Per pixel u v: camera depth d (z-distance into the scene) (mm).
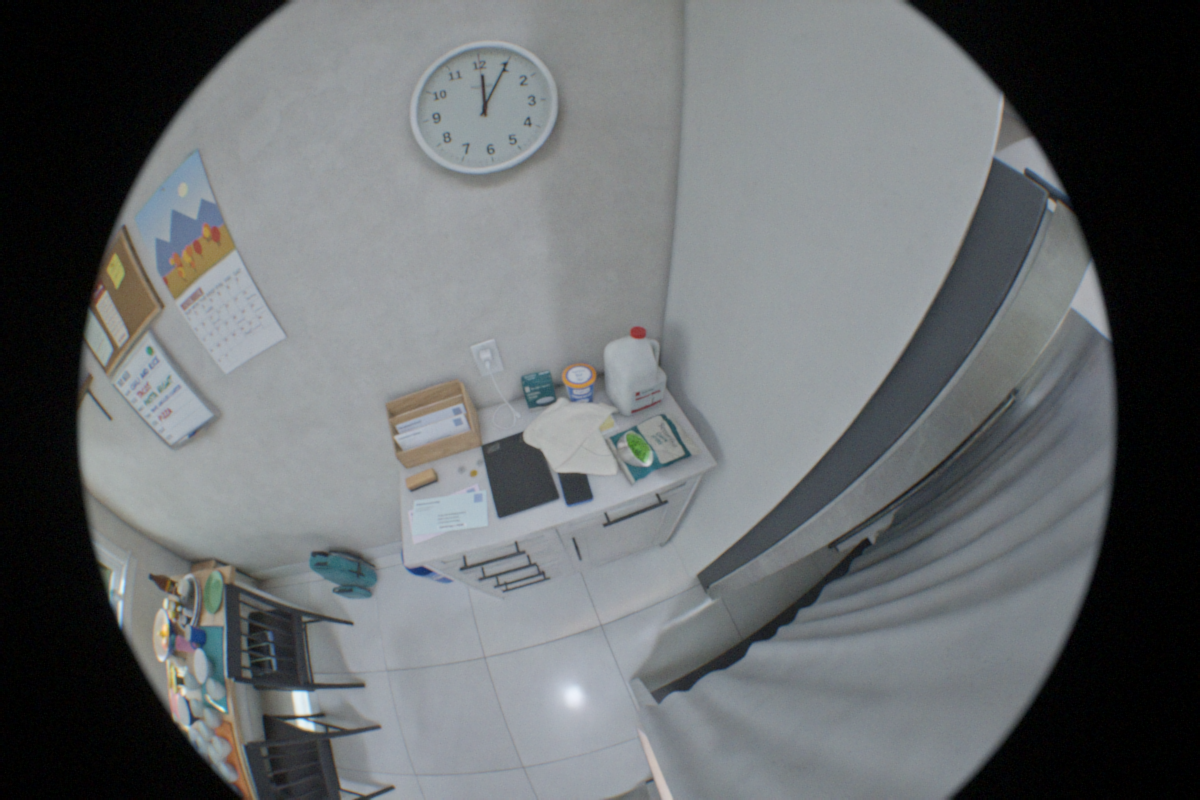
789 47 199
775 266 485
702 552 1209
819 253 383
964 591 178
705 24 275
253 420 621
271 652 681
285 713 727
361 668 1064
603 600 1395
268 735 406
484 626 1302
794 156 331
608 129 500
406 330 696
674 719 427
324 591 1310
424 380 828
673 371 1040
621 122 492
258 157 234
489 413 980
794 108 274
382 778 661
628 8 273
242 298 403
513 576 1097
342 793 504
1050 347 246
